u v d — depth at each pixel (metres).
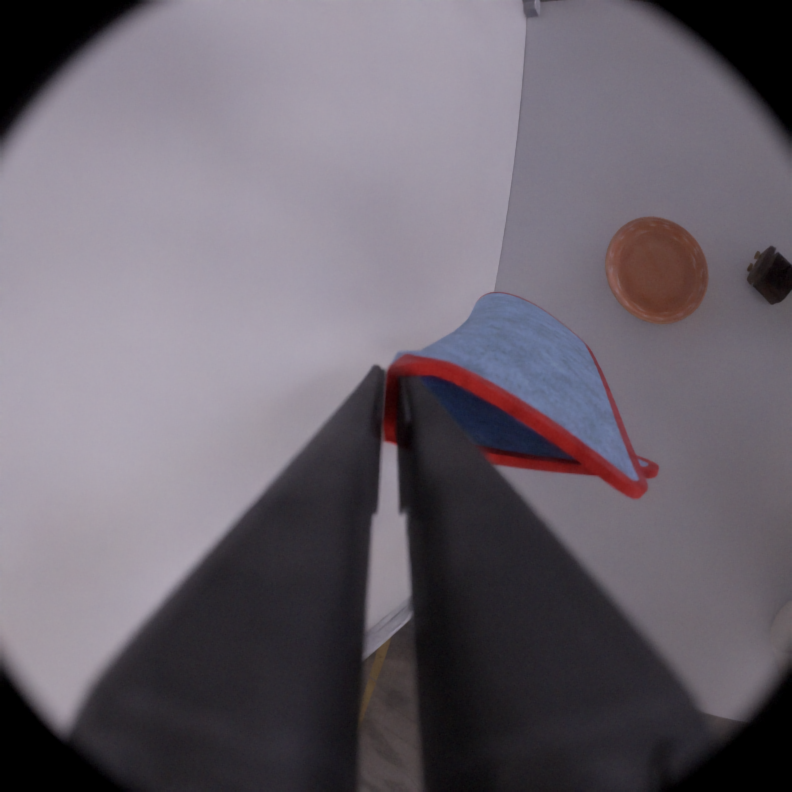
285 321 0.262
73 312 0.135
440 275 0.417
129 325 0.166
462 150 0.373
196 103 0.141
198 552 0.247
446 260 0.418
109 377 0.164
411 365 0.101
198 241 0.185
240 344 0.236
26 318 0.112
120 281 0.153
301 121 0.204
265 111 0.179
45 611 0.134
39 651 0.123
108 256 0.142
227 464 0.255
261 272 0.231
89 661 0.161
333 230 0.269
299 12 0.149
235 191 0.191
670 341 0.404
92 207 0.123
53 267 0.117
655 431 0.432
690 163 0.323
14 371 0.112
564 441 0.099
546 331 0.228
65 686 0.137
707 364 0.372
